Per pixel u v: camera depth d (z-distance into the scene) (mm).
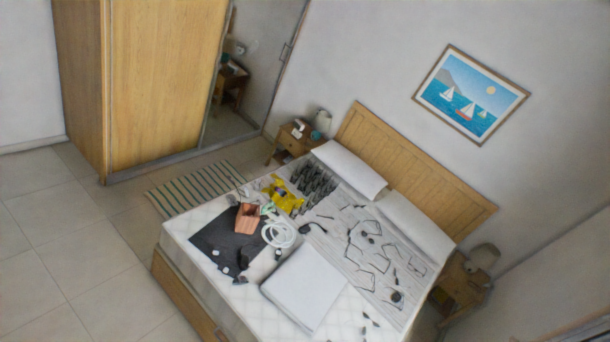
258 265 1913
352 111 3023
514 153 2366
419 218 2657
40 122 2505
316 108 3295
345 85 3011
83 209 2384
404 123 2788
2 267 1945
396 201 2723
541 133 2231
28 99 2335
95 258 2174
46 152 2605
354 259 2231
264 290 1782
